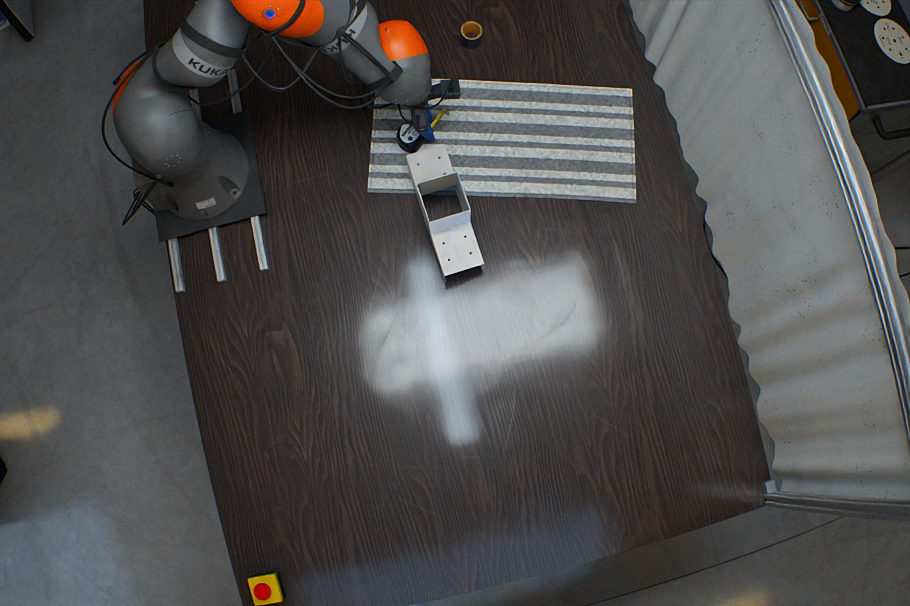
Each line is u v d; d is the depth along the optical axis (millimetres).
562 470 1808
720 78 1613
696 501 1792
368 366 1853
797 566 2544
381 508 1791
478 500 1795
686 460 1811
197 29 1365
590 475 1806
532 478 1805
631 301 1883
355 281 1891
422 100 1733
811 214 1374
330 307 1880
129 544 2557
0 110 2882
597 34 2018
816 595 2520
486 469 1809
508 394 1842
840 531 2565
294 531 1779
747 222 1657
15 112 2878
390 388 1844
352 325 1872
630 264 1900
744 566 2549
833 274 1335
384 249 1906
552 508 1791
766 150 1488
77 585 2520
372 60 1496
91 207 2793
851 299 1275
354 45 1462
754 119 1501
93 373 2674
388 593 1753
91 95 2884
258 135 1963
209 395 1839
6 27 2969
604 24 2025
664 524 1783
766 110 1433
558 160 1945
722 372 1851
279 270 1896
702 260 1903
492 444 1820
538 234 1914
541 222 1919
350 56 1505
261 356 1857
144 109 1476
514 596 2537
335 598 1749
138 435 2633
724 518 1784
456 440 1821
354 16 1441
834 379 1414
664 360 1856
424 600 1750
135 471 2609
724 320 1874
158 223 1892
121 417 2645
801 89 1284
